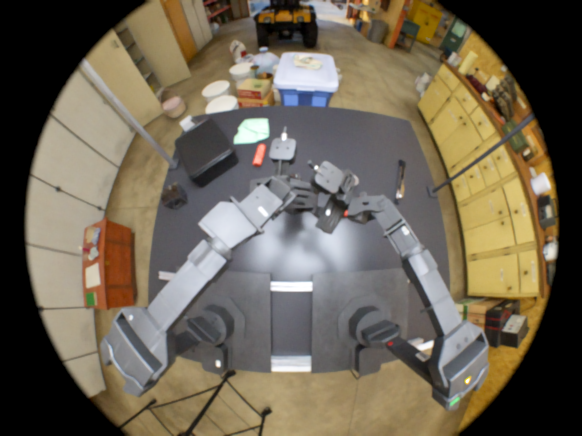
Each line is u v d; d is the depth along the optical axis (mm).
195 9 1644
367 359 445
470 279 1089
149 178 1538
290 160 312
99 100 960
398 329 365
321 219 370
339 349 505
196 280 197
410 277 224
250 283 570
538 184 453
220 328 454
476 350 119
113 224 1064
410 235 239
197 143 648
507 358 583
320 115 813
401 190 642
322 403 983
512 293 605
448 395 101
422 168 734
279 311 579
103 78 819
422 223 658
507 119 668
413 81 2096
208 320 460
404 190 699
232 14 3212
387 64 2229
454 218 1394
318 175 288
